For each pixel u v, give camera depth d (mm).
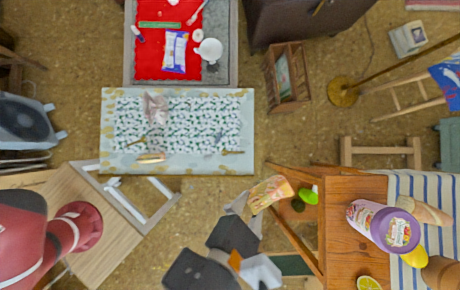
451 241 515
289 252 1133
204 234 1352
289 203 1048
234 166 684
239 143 686
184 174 679
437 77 862
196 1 799
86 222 664
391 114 1211
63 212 695
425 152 1375
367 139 1379
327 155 1374
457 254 514
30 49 1405
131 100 693
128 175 671
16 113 1147
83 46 1406
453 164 1221
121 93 695
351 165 1297
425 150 1375
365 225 442
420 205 473
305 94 1392
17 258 367
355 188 522
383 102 1389
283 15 967
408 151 1305
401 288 510
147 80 788
